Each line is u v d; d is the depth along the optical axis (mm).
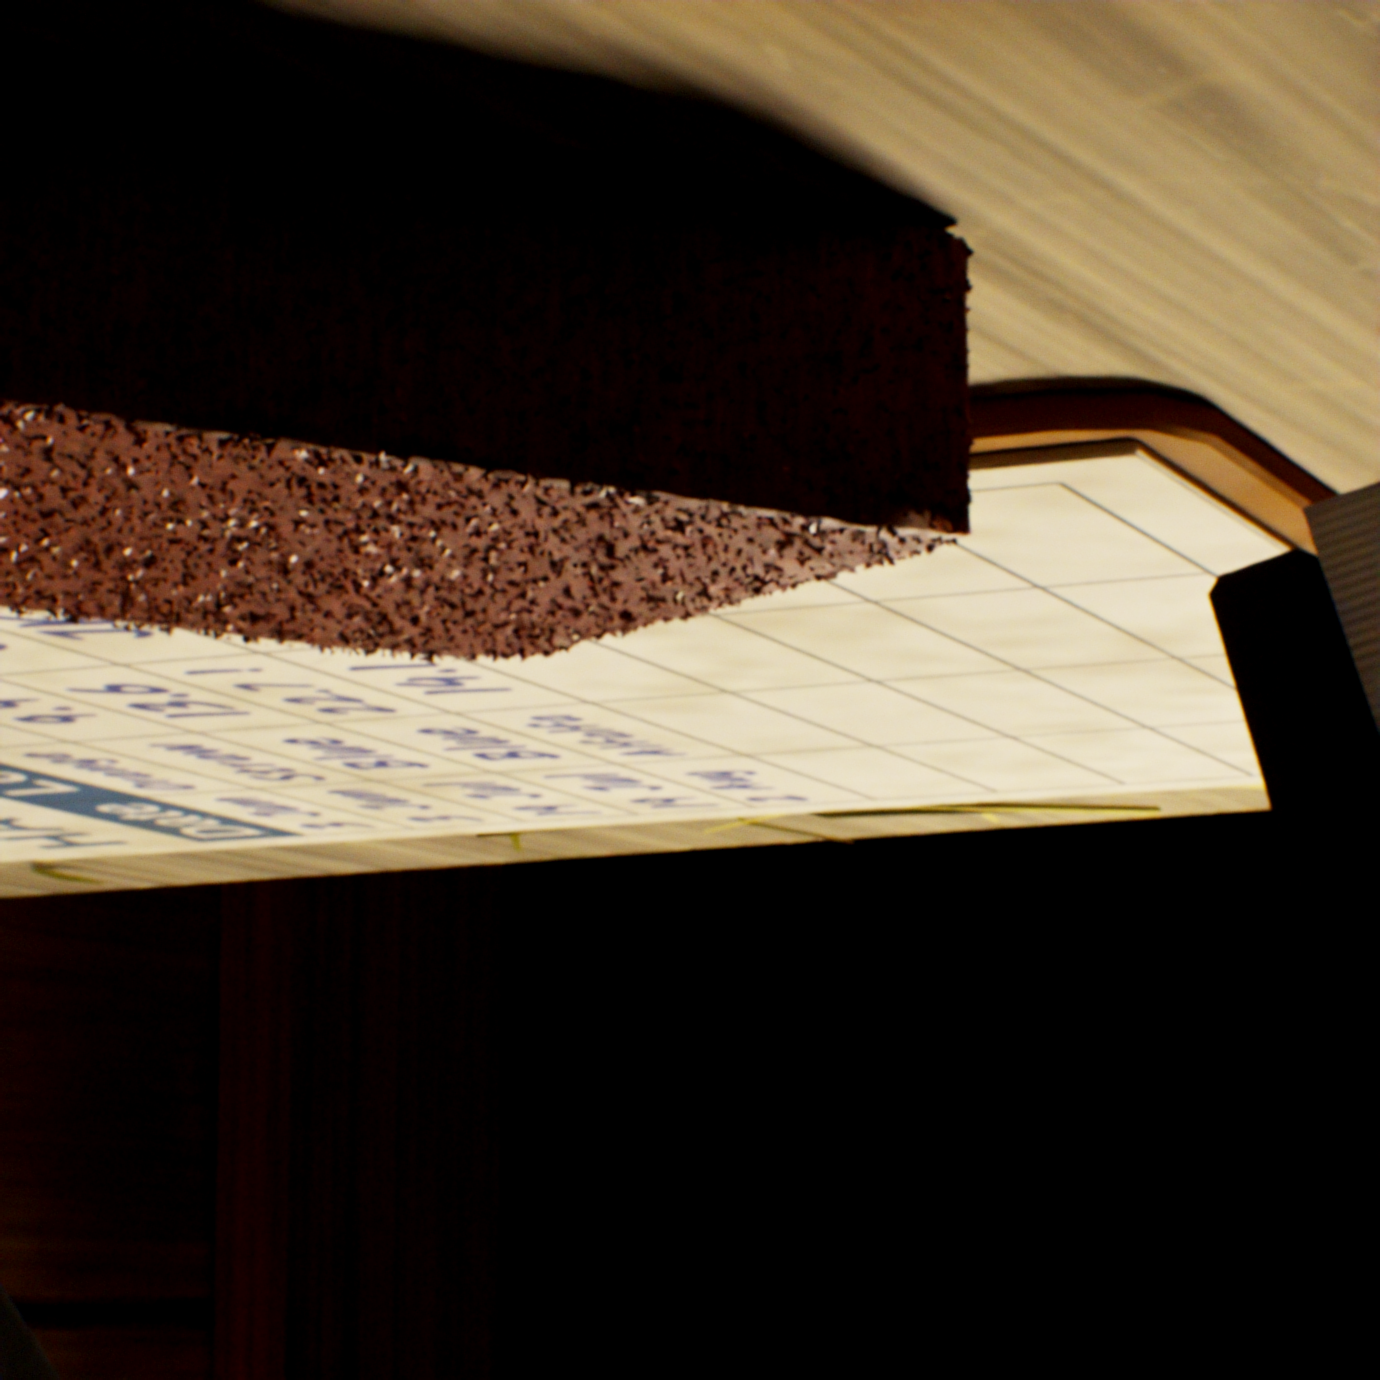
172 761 567
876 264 315
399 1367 1115
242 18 271
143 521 310
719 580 334
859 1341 4434
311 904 1095
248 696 512
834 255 313
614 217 302
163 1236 1069
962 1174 4532
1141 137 298
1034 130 296
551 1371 4600
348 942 1109
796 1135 4500
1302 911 62
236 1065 1091
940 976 4579
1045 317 349
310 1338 1078
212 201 282
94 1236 1043
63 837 647
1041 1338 4459
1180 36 275
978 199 313
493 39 275
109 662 487
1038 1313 4465
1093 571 433
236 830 640
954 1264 4521
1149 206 315
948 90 287
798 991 4583
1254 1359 4406
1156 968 4457
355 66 281
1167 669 494
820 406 310
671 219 305
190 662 487
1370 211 317
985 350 360
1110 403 373
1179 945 4441
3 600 342
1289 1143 4445
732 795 602
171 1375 1068
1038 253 329
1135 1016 4461
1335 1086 4429
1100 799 646
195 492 300
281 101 287
